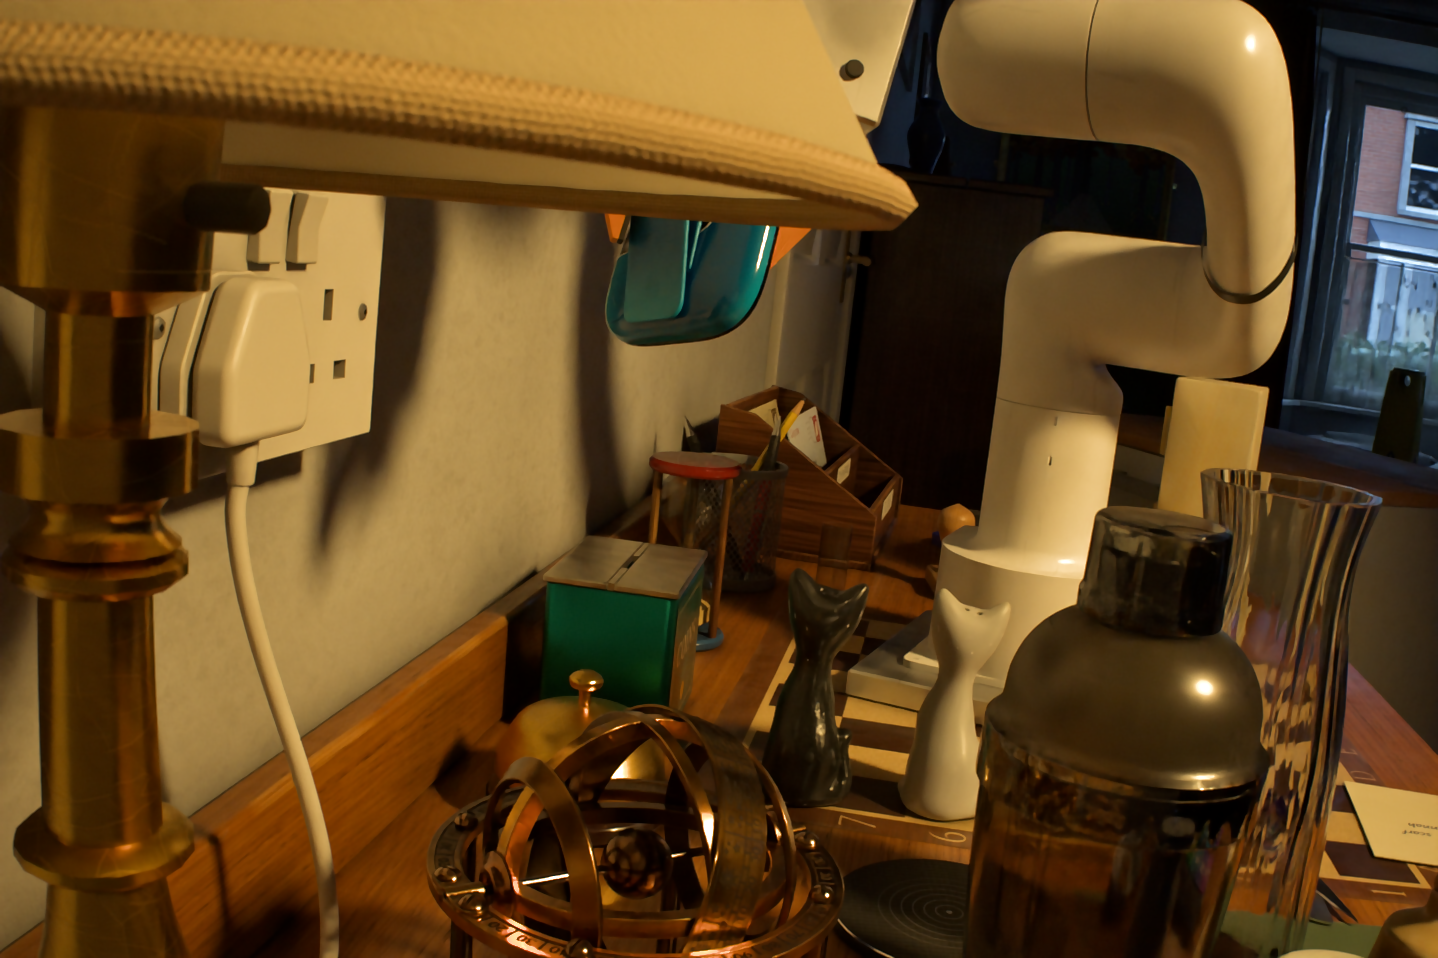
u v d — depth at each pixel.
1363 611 1.795
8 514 0.311
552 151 0.091
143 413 0.174
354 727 0.509
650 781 0.422
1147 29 0.569
